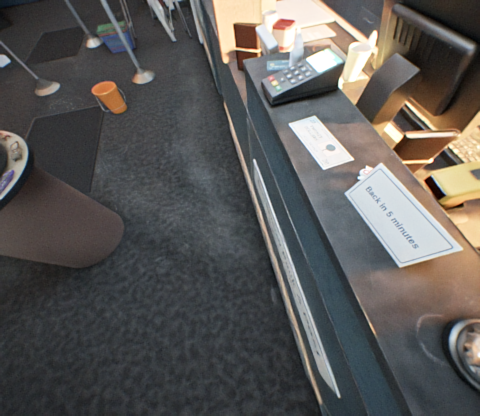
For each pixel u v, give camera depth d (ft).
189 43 10.224
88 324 4.307
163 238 5.136
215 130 6.936
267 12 3.197
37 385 3.862
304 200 1.252
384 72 1.545
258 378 3.653
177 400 3.595
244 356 3.826
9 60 10.808
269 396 3.524
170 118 7.445
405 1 1.374
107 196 5.927
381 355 0.818
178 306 4.338
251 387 3.601
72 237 3.975
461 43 1.119
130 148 6.838
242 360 3.799
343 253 1.001
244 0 2.541
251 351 3.855
